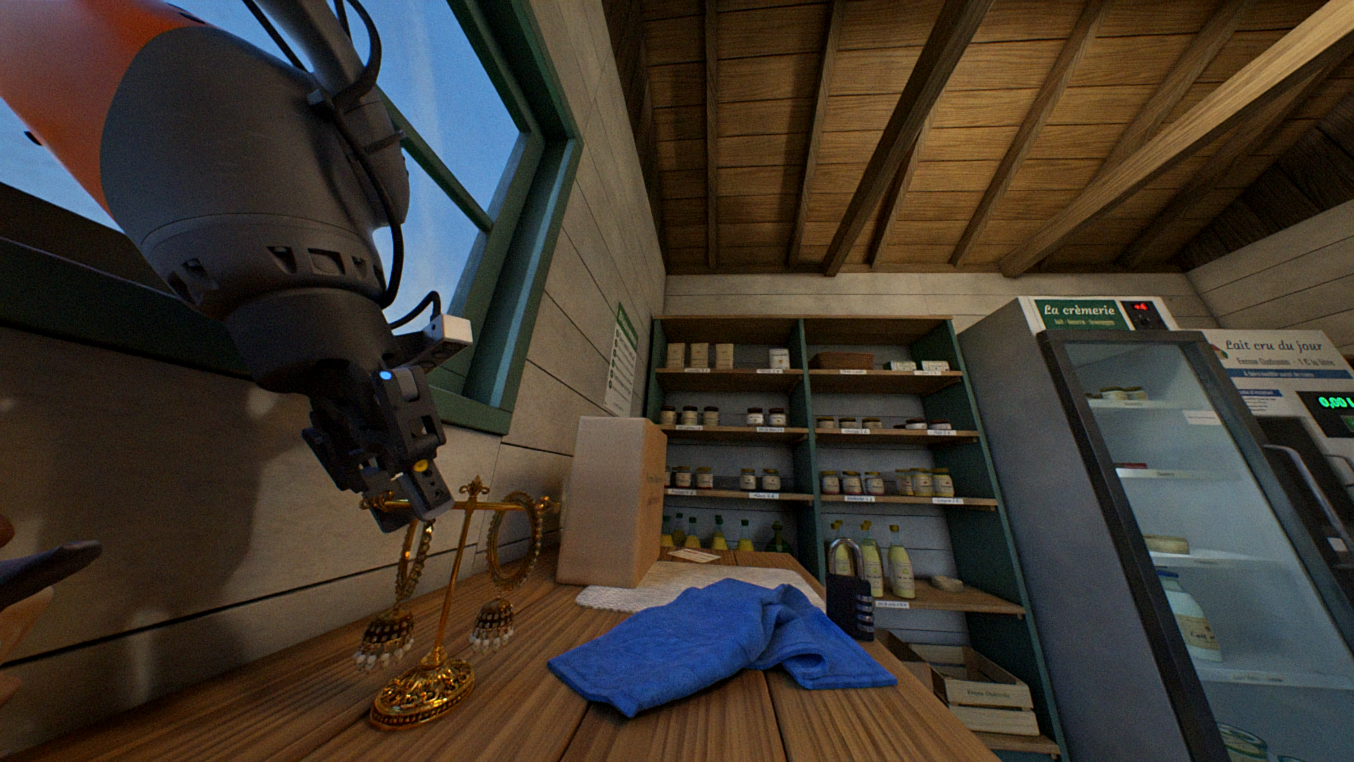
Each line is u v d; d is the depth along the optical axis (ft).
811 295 6.437
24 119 0.412
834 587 1.049
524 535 1.831
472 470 1.429
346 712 0.572
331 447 0.635
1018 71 4.370
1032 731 3.108
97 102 0.415
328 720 0.550
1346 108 4.128
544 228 1.995
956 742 0.575
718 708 0.657
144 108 0.435
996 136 4.946
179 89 0.452
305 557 0.808
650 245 5.272
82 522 0.496
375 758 0.486
